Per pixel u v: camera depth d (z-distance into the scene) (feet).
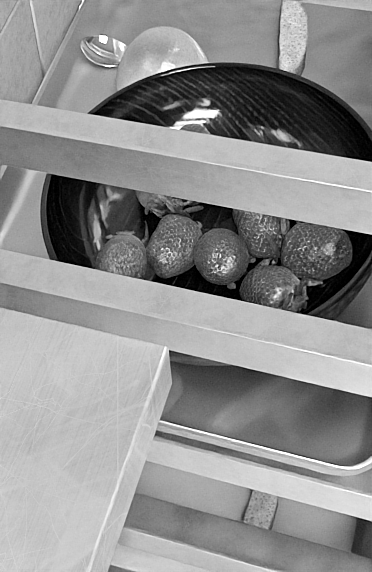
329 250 2.511
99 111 2.853
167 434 2.581
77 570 1.498
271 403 2.574
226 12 3.356
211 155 1.961
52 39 3.805
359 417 2.522
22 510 1.560
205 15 3.361
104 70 3.285
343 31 3.239
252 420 2.555
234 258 2.537
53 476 1.584
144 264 2.600
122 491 1.577
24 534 1.539
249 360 2.164
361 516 2.397
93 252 2.759
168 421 2.580
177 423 2.574
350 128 2.734
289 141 2.858
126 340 1.699
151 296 2.308
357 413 2.528
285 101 2.855
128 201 2.858
